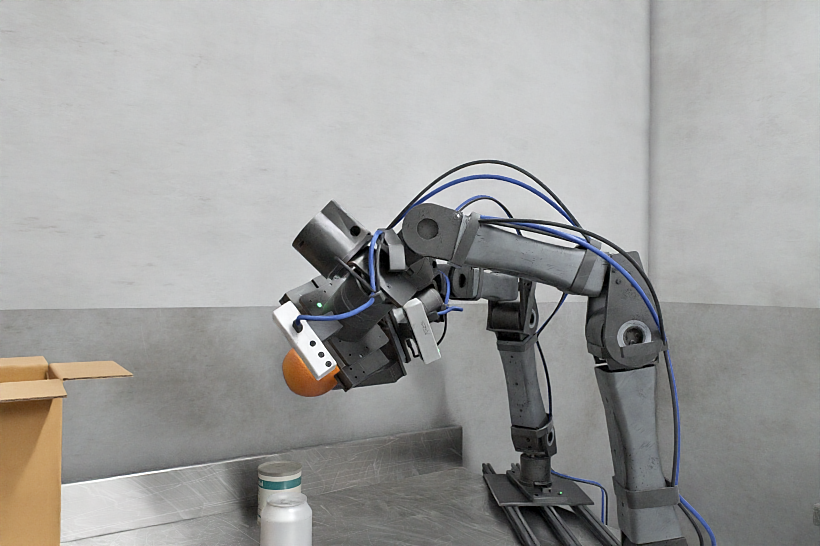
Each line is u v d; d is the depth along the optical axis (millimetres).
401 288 723
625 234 1992
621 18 1983
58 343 1137
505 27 1720
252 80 1335
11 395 667
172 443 1245
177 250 1251
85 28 1162
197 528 1189
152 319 1225
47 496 739
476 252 712
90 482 1139
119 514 1165
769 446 1731
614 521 1962
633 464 716
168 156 1242
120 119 1195
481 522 1239
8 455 718
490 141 1691
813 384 1642
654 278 2036
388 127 1517
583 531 1200
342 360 762
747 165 1795
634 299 705
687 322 1938
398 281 727
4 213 1093
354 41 1467
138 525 1183
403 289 724
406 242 714
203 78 1279
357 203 1471
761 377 1752
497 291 1164
